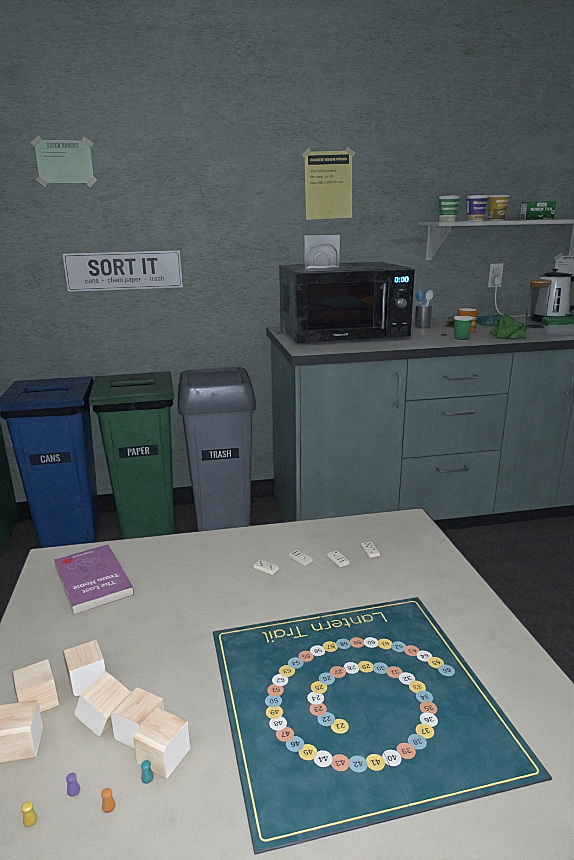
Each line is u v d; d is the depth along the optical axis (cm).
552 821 67.9
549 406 252.5
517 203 279.2
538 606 220.3
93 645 89.8
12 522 269.8
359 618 101.9
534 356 242.8
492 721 80.9
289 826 67.6
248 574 115.4
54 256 251.1
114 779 73.9
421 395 239.7
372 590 109.9
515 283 293.2
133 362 272.8
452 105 258.7
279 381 264.9
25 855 65.3
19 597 109.7
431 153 264.2
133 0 224.9
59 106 232.5
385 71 249.2
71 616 104.2
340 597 108.0
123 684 88.9
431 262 281.7
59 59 227.2
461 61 253.2
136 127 239.8
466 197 273.9
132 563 119.7
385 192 266.5
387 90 251.9
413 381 236.9
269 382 288.1
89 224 249.2
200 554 122.5
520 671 90.0
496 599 106.7
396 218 271.5
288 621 101.5
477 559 250.6
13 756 76.4
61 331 262.2
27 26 221.8
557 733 79.3
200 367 279.3
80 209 246.6
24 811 67.7
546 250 290.1
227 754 77.1
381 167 262.4
